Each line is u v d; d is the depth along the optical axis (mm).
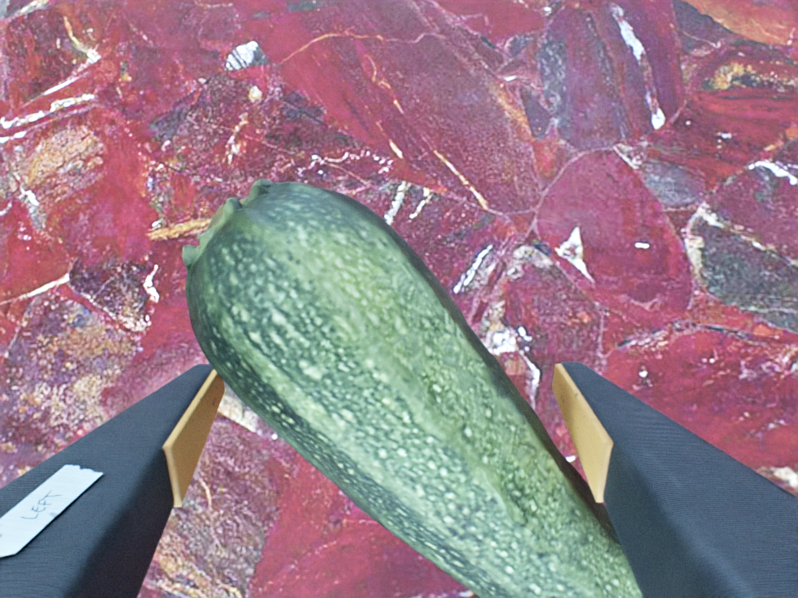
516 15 232
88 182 236
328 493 197
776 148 208
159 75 244
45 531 69
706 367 193
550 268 207
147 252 225
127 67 247
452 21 235
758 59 217
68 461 83
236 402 208
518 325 203
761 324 194
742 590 61
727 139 211
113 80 246
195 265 97
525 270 207
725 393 190
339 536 193
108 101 244
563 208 211
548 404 196
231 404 208
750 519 72
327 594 189
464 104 225
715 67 218
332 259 89
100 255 227
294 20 243
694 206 206
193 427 99
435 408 91
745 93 214
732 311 196
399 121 227
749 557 65
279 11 245
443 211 216
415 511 94
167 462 90
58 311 224
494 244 211
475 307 206
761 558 65
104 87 246
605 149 215
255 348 88
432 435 90
